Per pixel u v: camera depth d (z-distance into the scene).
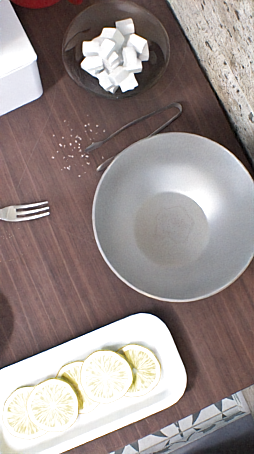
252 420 1.405
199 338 0.706
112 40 0.705
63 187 0.731
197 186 0.721
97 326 0.705
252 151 0.732
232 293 0.716
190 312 0.710
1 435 0.674
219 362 0.702
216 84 0.750
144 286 0.669
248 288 0.717
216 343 0.705
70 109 0.747
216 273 0.686
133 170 0.700
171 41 0.767
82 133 0.743
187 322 0.708
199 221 0.725
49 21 0.767
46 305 0.707
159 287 0.682
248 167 0.742
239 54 0.649
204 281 0.685
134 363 0.688
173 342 0.688
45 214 0.715
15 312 0.704
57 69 0.756
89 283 0.713
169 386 0.689
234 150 0.745
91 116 0.747
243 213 0.689
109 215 0.694
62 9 0.770
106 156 0.739
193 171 0.713
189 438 1.429
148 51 0.720
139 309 0.709
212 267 0.697
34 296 0.708
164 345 0.690
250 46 0.614
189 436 1.454
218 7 0.647
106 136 0.743
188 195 0.729
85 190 0.731
